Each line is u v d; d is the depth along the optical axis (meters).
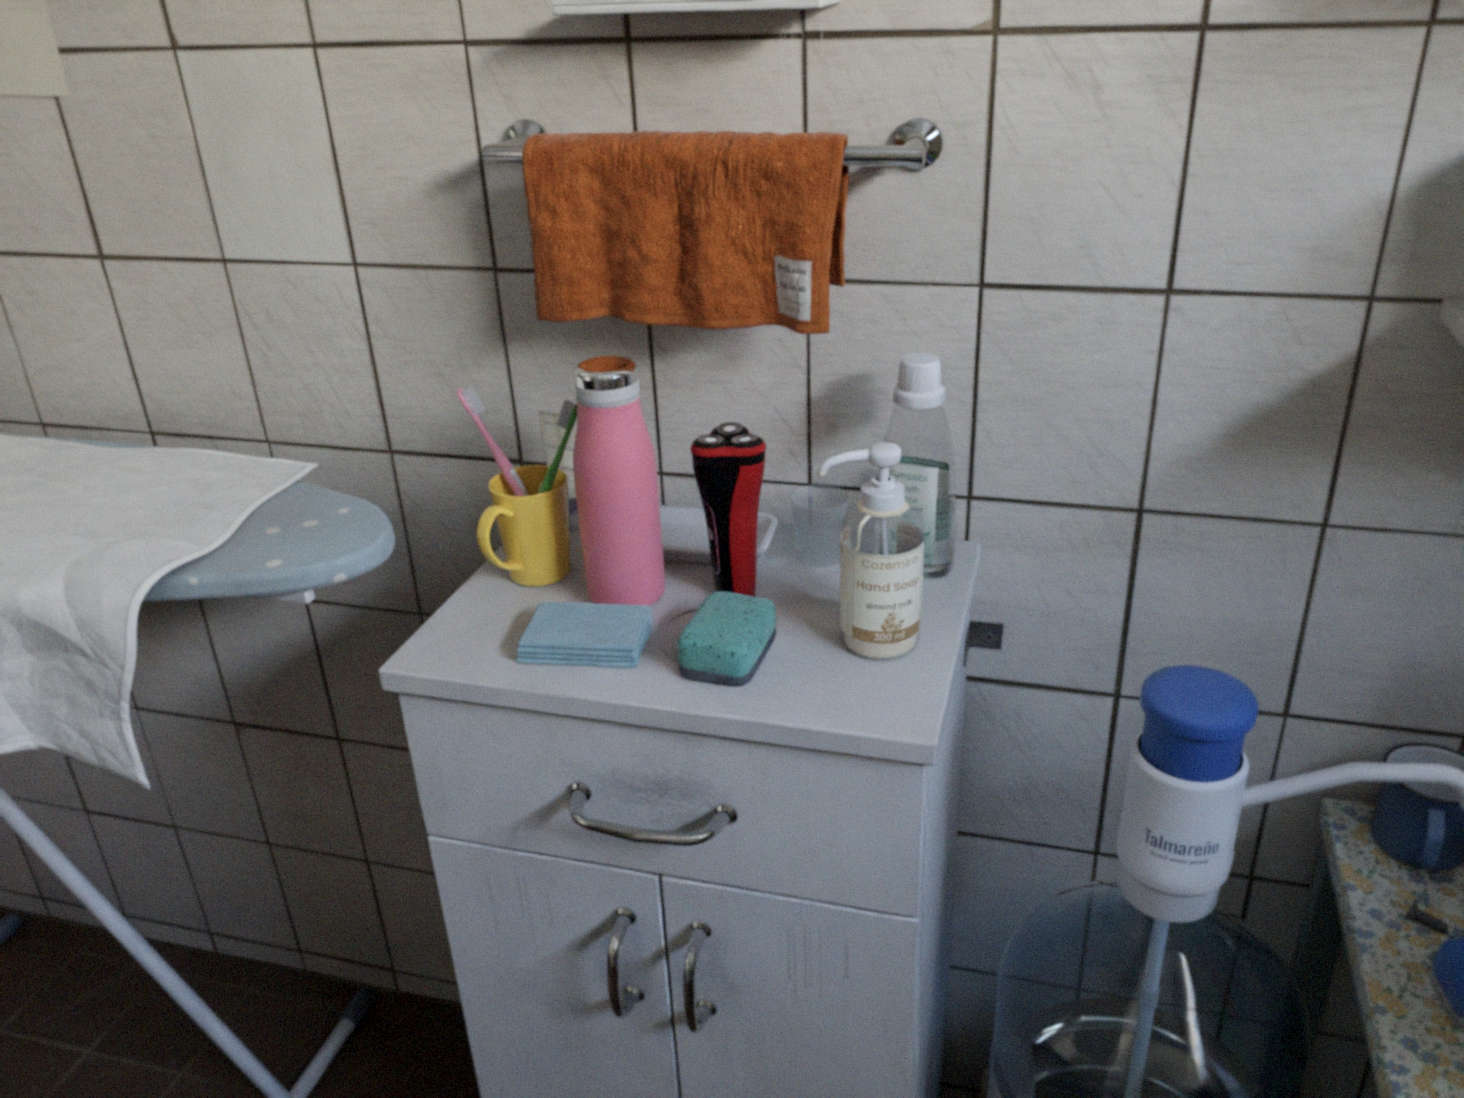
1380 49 0.887
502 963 1.132
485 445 1.265
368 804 1.573
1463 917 1.020
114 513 1.164
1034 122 0.974
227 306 1.273
